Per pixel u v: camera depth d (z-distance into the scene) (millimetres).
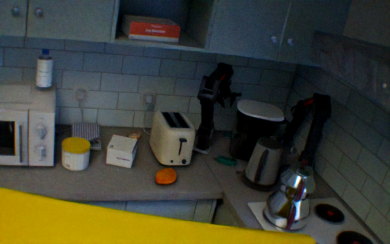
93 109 2102
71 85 2004
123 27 1762
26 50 1850
